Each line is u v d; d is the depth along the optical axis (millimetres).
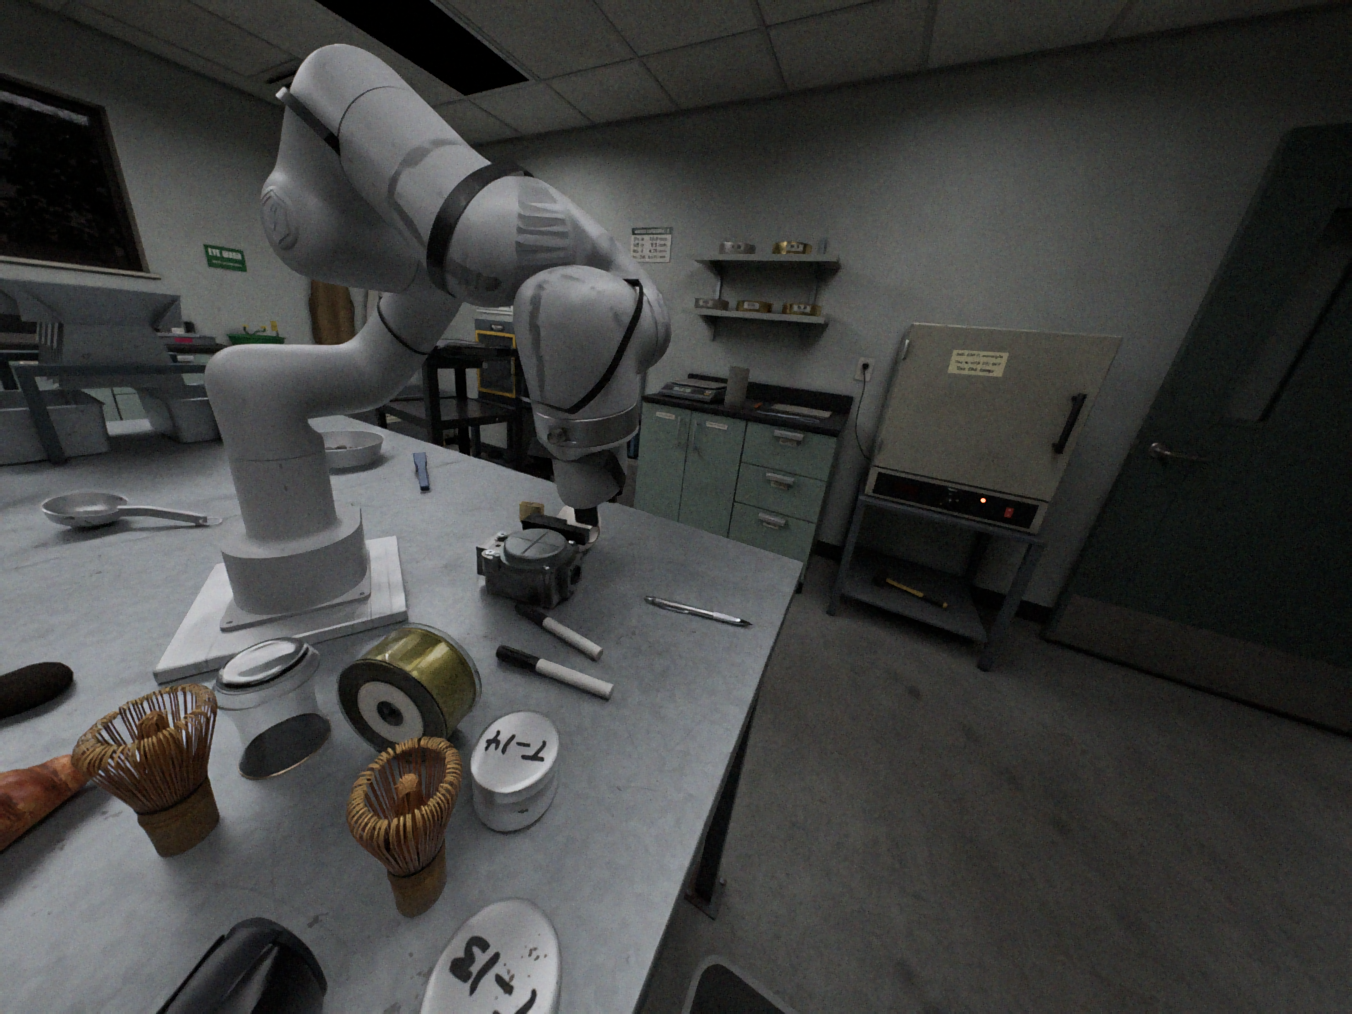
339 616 456
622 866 280
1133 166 1608
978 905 972
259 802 295
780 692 1517
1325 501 1467
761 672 460
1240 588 1618
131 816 280
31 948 221
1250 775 1379
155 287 2511
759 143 2199
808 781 1213
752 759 1261
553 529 582
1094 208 1682
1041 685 1684
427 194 244
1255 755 1459
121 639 417
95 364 810
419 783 233
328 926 240
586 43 1866
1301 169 1330
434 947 236
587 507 308
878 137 1957
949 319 1992
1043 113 1687
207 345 2391
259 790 302
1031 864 1064
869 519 2384
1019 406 1506
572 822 302
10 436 755
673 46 1826
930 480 1704
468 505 794
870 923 922
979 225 1861
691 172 2400
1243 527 1575
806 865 1014
